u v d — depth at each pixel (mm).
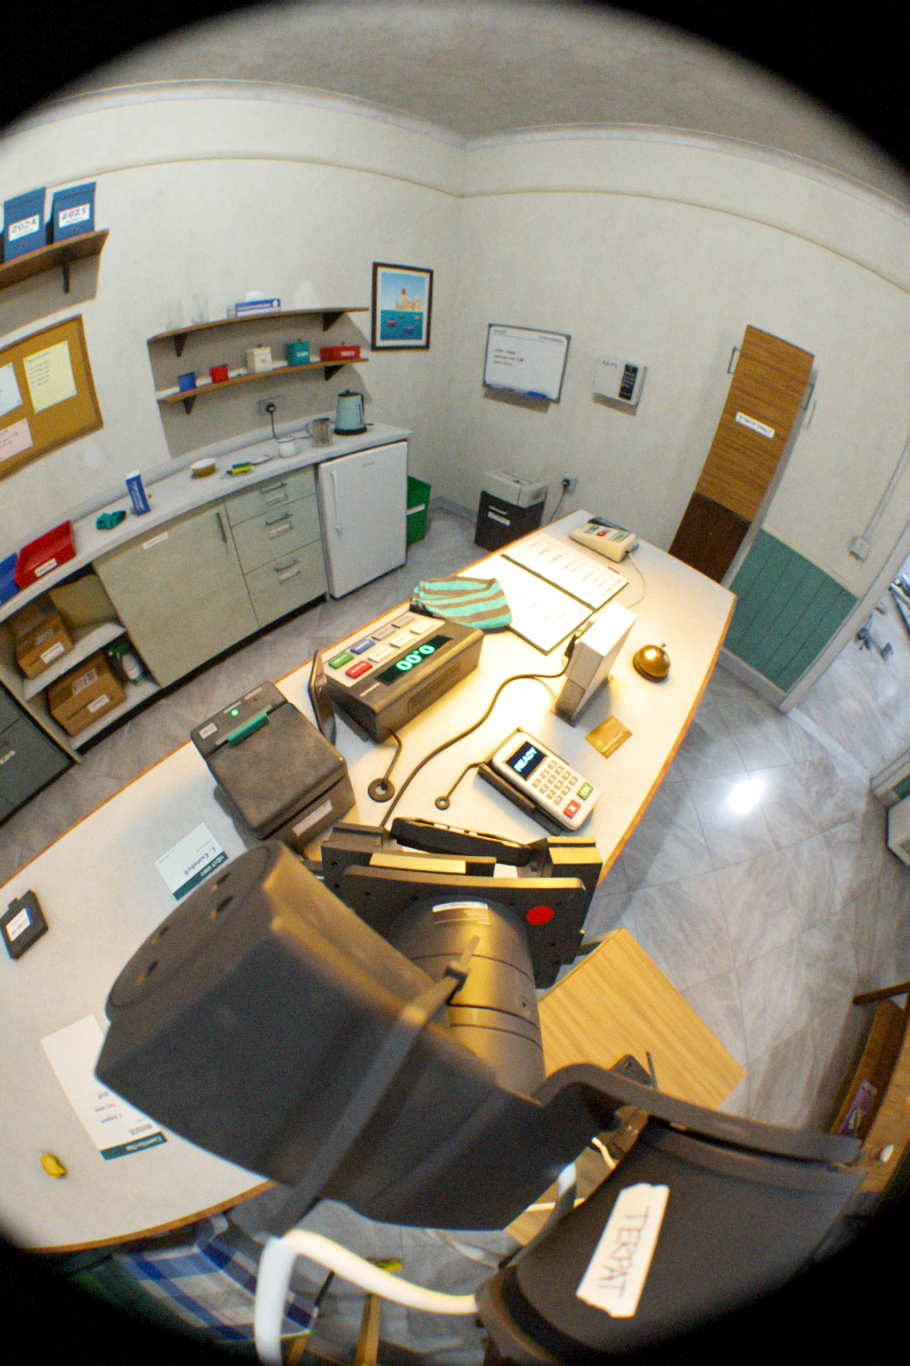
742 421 1245
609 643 575
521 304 1681
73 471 1135
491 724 667
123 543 1180
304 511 1764
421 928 132
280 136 503
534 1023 97
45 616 1345
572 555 1031
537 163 865
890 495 880
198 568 1513
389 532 2240
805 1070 605
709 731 1804
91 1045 258
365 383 1988
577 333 1613
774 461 1235
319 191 891
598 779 605
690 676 770
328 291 1407
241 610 1824
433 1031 52
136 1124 197
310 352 1619
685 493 1786
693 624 894
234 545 1589
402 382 2157
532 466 2403
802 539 1397
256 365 1358
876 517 991
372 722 595
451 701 695
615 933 504
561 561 1004
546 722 675
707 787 1588
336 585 2183
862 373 672
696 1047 350
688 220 737
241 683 1862
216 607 1699
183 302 995
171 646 1611
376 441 1775
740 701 1955
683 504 1832
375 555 2271
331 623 2170
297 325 1456
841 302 515
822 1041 670
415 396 2305
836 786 1552
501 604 808
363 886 150
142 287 810
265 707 511
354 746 626
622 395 1633
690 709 710
